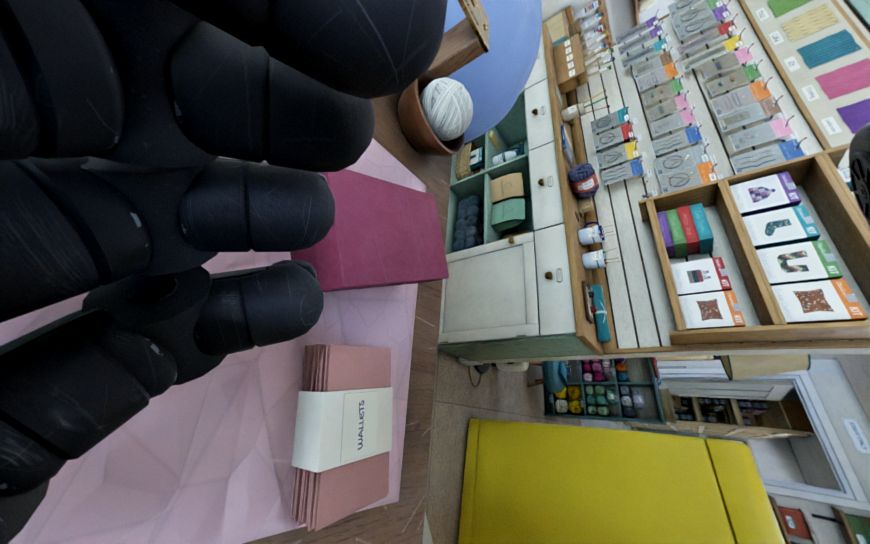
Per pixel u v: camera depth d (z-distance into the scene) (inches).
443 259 11.79
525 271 61.50
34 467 2.42
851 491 109.23
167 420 6.51
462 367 82.04
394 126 15.04
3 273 2.03
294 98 2.20
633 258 65.05
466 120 15.08
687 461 54.02
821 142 54.76
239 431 7.48
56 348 2.57
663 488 54.01
